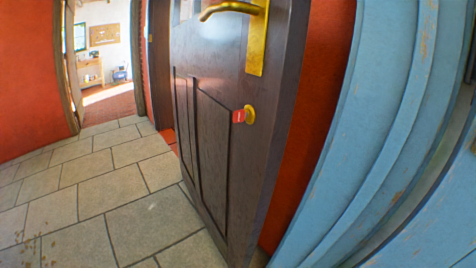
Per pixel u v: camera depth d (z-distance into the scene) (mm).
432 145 147
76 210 798
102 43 3594
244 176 358
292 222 407
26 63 779
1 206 416
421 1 89
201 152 632
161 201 1058
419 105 141
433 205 122
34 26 676
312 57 384
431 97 131
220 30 320
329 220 304
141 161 1395
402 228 162
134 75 1912
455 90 103
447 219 101
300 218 366
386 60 166
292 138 508
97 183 1067
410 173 173
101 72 3594
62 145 1381
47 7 693
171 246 792
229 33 294
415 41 123
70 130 1526
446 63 100
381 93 185
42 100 1114
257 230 411
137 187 1127
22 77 792
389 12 136
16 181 696
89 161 1264
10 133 810
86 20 2894
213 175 563
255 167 313
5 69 565
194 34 458
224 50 323
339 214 284
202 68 446
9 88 679
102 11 3107
